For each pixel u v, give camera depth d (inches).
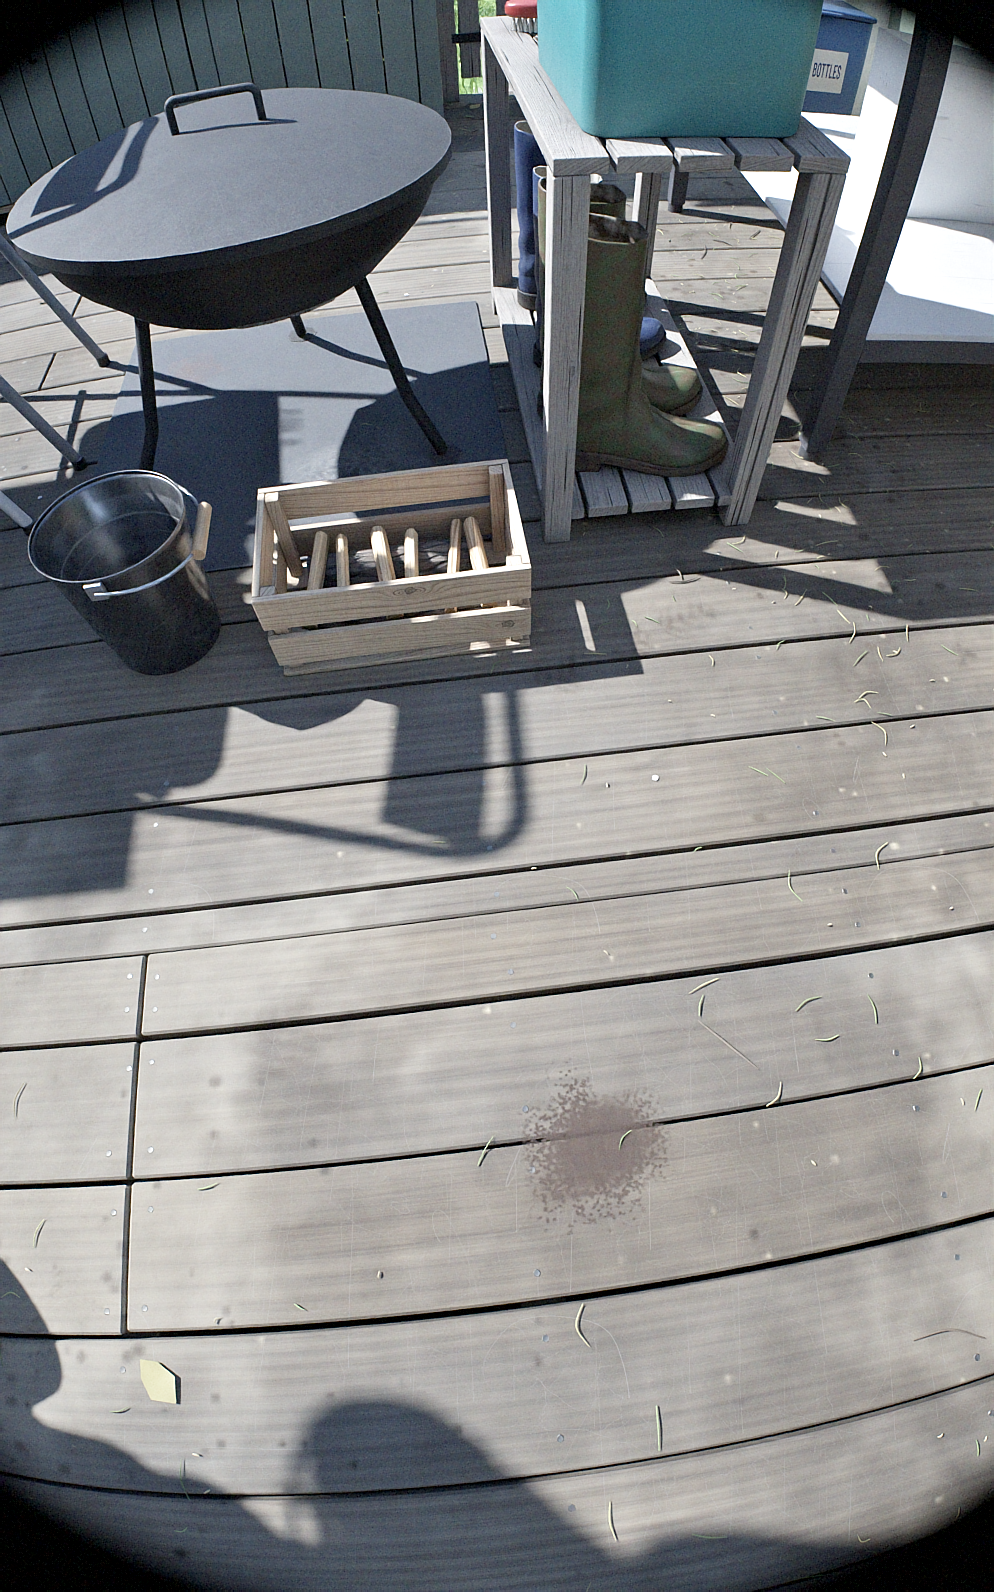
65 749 38.31
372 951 32.56
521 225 48.92
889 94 44.52
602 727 38.04
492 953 32.38
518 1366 24.78
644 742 37.52
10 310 63.31
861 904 32.97
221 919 33.47
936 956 31.66
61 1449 23.05
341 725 38.54
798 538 44.42
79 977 32.24
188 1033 31.47
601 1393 24.26
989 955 31.56
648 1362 24.70
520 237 49.63
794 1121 28.62
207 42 62.79
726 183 71.29
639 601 42.17
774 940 32.30
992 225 48.62
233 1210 27.53
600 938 32.58
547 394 36.31
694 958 32.02
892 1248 26.13
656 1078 29.65
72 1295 25.89
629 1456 23.20
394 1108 29.36
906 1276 25.61
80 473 49.80
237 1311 25.76
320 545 40.54
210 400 53.03
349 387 53.04
